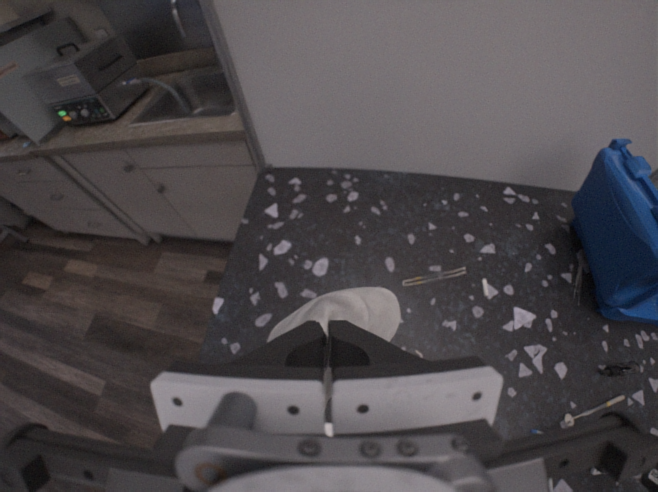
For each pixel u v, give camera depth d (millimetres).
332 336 106
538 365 419
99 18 857
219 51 435
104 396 1123
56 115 899
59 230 1673
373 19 380
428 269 548
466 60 414
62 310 1408
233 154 849
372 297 201
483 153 600
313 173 724
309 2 365
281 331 190
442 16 357
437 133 576
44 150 844
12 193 1228
